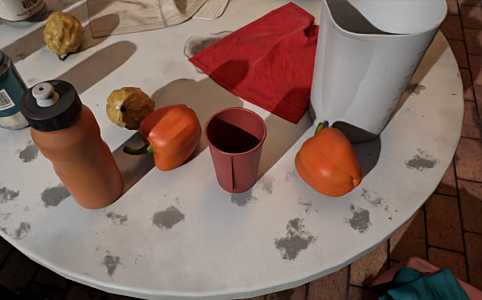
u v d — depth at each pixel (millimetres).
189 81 651
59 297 1147
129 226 491
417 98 622
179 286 445
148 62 681
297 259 463
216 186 526
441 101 618
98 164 451
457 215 1298
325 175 464
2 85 519
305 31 703
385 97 486
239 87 639
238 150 529
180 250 471
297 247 472
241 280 448
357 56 432
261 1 793
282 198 513
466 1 2056
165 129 499
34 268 1201
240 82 645
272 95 627
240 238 480
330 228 487
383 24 537
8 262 1214
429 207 1317
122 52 698
